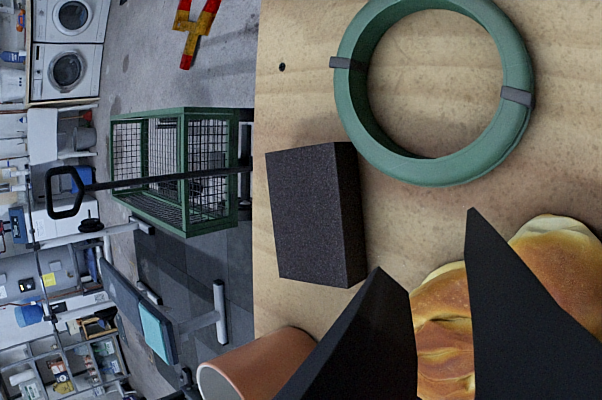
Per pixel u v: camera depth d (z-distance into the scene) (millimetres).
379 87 231
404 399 59
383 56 225
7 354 2986
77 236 2139
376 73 231
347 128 226
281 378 258
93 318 3627
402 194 233
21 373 2879
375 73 231
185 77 1931
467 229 55
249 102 1589
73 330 3546
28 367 3188
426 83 209
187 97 1936
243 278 1804
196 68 1845
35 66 2474
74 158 3549
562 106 155
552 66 154
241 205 1468
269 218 321
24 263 2798
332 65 224
